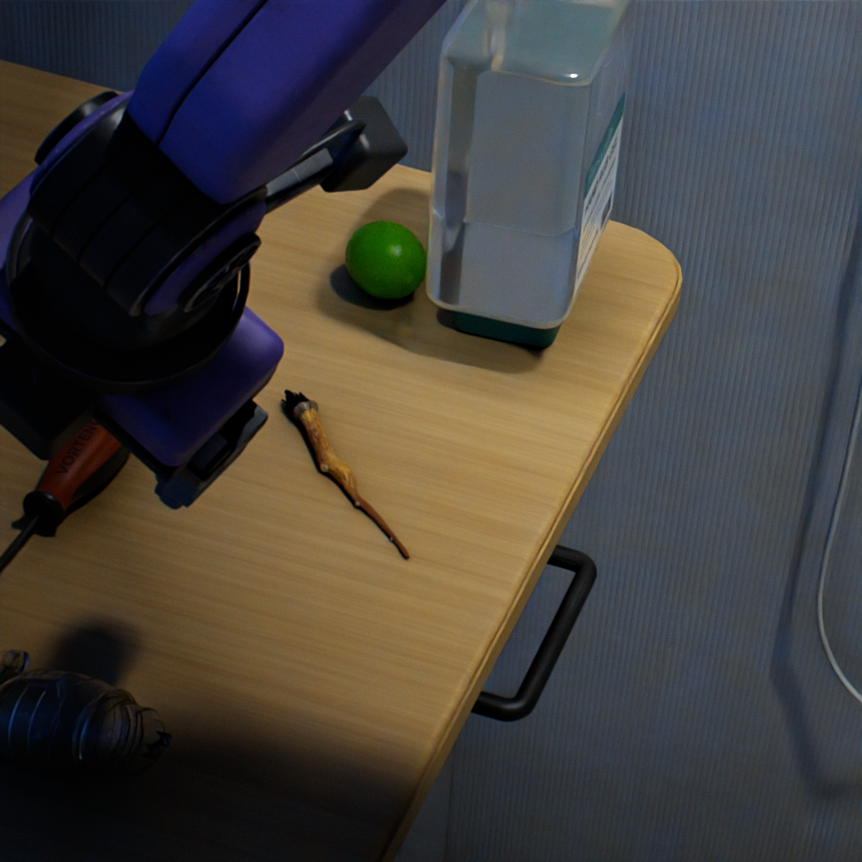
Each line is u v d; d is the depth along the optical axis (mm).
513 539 915
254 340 658
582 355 1032
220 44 515
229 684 824
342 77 526
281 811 776
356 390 985
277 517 906
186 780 782
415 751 809
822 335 1319
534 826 1618
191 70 519
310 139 562
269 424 956
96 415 674
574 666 1520
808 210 1274
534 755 1577
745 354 1341
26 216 617
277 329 1015
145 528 889
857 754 1496
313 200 1111
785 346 1330
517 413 988
